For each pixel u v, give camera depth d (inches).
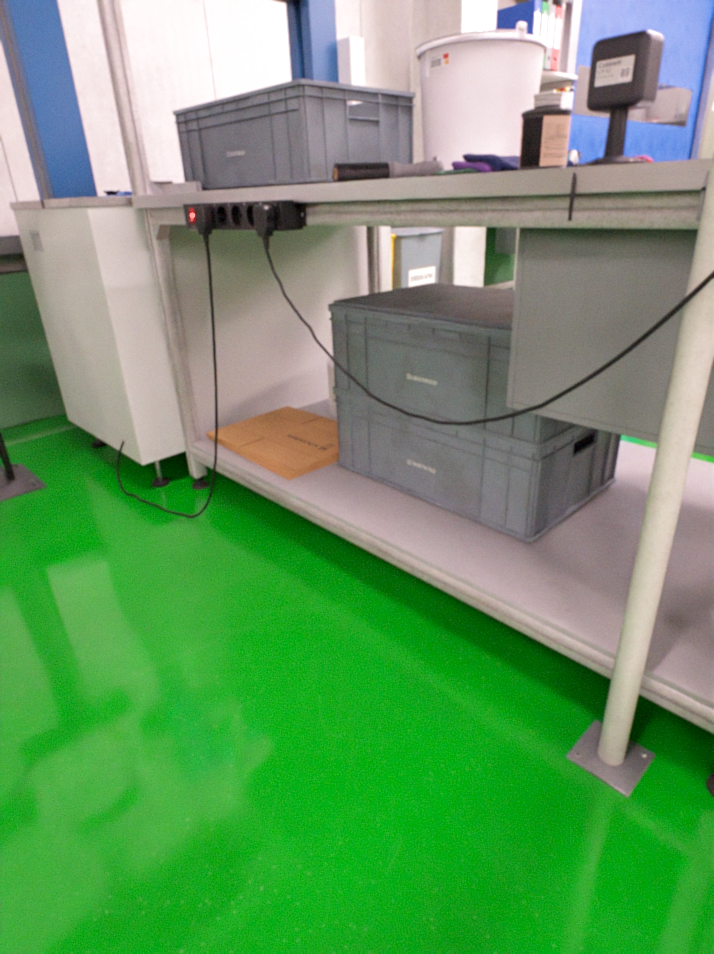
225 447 69.33
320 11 80.16
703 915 28.89
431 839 32.78
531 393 36.96
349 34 125.61
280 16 113.99
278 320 78.24
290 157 55.99
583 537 48.77
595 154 198.95
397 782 36.03
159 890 30.86
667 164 25.29
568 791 35.08
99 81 96.04
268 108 55.78
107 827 34.09
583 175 27.90
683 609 40.08
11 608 53.16
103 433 77.23
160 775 37.07
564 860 31.49
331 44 82.74
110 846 33.07
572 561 45.70
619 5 184.79
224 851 32.59
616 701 34.34
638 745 37.52
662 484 28.19
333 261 81.82
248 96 57.17
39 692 43.80
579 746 37.61
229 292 72.04
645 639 32.01
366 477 60.67
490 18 124.99
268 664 45.58
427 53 53.93
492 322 43.94
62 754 38.76
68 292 69.78
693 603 40.61
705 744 37.68
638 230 29.49
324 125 54.89
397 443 55.34
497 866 31.34
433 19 129.93
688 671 34.97
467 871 31.16
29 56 59.56
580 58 178.10
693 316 24.89
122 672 45.37
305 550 60.14
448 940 28.32
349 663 45.36
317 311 82.37
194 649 47.41
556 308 33.94
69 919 29.76
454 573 44.83
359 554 59.11
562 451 47.41
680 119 249.25
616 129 32.19
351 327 54.74
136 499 71.94
